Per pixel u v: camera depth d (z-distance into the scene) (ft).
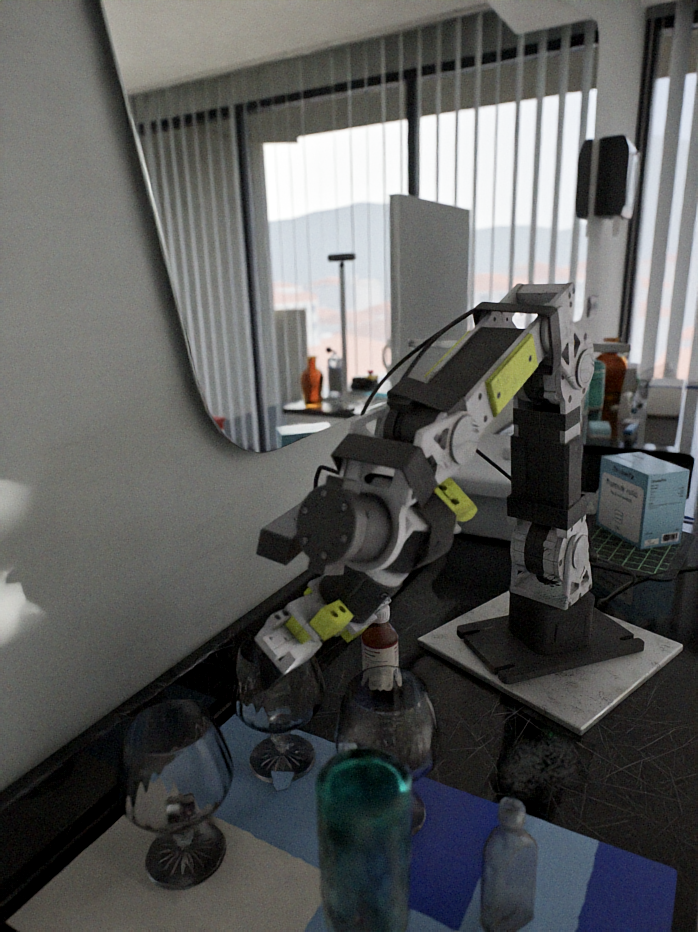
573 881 1.728
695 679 2.561
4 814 1.695
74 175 1.737
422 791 2.047
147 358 2.036
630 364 8.653
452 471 1.756
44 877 1.796
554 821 1.923
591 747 2.216
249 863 1.812
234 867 1.803
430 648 2.798
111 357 1.914
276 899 1.703
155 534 2.157
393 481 1.672
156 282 2.032
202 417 2.291
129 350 1.970
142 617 2.150
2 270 1.595
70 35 1.679
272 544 1.772
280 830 1.912
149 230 1.983
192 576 2.344
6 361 1.631
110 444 1.949
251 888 1.737
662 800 1.986
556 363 2.091
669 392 6.997
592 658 2.620
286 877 1.765
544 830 1.888
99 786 1.972
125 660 2.106
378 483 1.741
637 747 2.208
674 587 3.302
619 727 2.308
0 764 1.751
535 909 1.656
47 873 1.808
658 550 3.721
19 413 1.679
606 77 7.945
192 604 2.362
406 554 1.780
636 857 1.793
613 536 3.937
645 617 3.028
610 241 9.689
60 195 1.708
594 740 2.248
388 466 1.615
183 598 2.316
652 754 2.174
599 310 9.552
